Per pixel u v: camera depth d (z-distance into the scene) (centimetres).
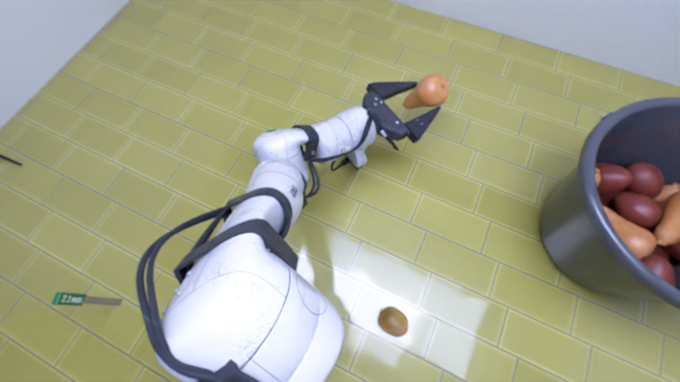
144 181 74.3
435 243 67.0
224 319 16.8
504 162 73.6
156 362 59.9
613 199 61.8
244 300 17.6
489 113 78.8
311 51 87.9
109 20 94.4
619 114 49.3
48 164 76.7
